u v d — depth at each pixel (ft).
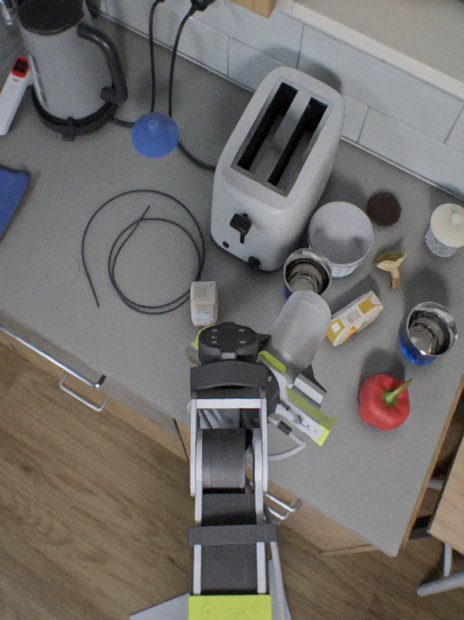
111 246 3.644
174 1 3.777
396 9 1.998
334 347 3.453
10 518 5.916
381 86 3.429
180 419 3.305
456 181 3.713
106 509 5.959
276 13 3.416
